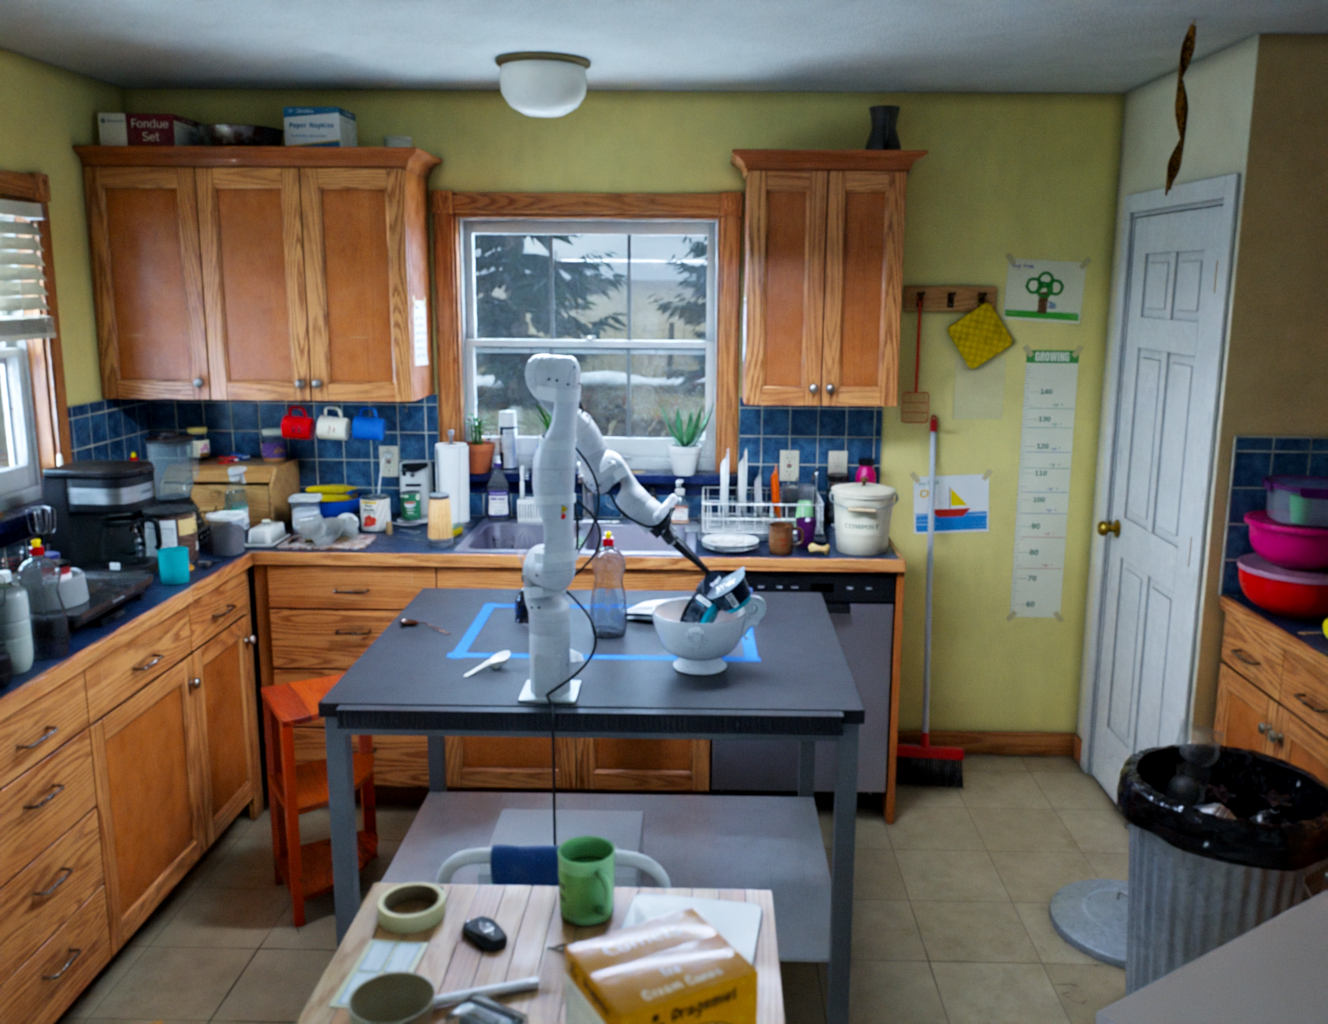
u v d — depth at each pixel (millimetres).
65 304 3643
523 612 3074
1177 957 2582
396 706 2487
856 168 3682
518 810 3089
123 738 2903
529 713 2461
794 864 3080
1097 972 3005
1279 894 2470
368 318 3811
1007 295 4063
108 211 3759
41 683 2500
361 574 3680
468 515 4076
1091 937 3107
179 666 3188
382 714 2467
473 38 3107
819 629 3055
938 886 3424
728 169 3998
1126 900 3251
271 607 3707
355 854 2604
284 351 3837
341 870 2581
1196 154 3346
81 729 2690
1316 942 1667
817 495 4083
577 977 1114
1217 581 3253
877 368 3813
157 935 3132
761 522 4130
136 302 3814
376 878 3439
